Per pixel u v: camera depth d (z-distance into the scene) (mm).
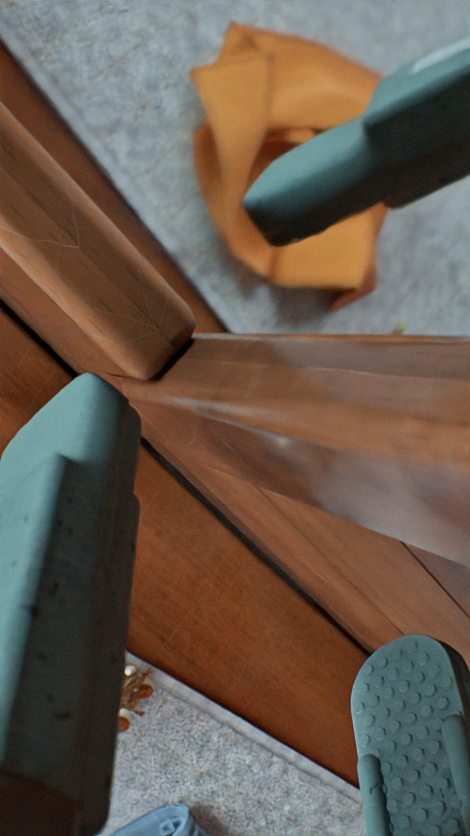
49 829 60
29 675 70
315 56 57
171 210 100
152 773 389
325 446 102
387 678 166
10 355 340
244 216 87
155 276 127
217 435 143
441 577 200
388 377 94
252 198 82
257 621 415
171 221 103
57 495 90
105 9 71
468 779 134
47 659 73
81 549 87
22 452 117
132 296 146
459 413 79
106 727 75
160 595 387
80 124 97
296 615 427
